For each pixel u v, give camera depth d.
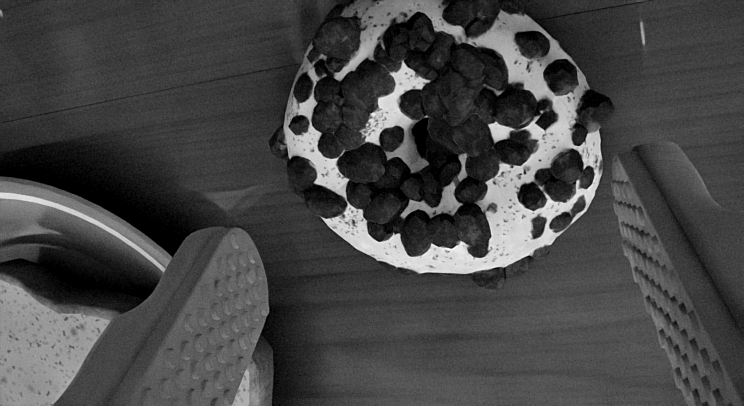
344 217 0.169
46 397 0.218
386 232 0.165
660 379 0.201
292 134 0.167
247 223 0.215
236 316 0.121
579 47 0.169
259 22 0.187
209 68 0.196
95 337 0.206
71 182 0.226
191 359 0.104
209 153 0.208
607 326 0.198
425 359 0.219
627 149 0.176
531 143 0.151
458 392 0.221
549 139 0.151
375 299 0.214
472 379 0.218
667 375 0.200
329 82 0.156
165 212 0.221
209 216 0.217
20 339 0.213
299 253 0.215
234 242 0.126
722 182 0.173
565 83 0.146
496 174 0.156
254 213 0.213
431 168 0.166
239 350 0.120
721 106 0.166
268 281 0.222
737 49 0.160
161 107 0.206
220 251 0.121
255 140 0.202
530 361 0.210
